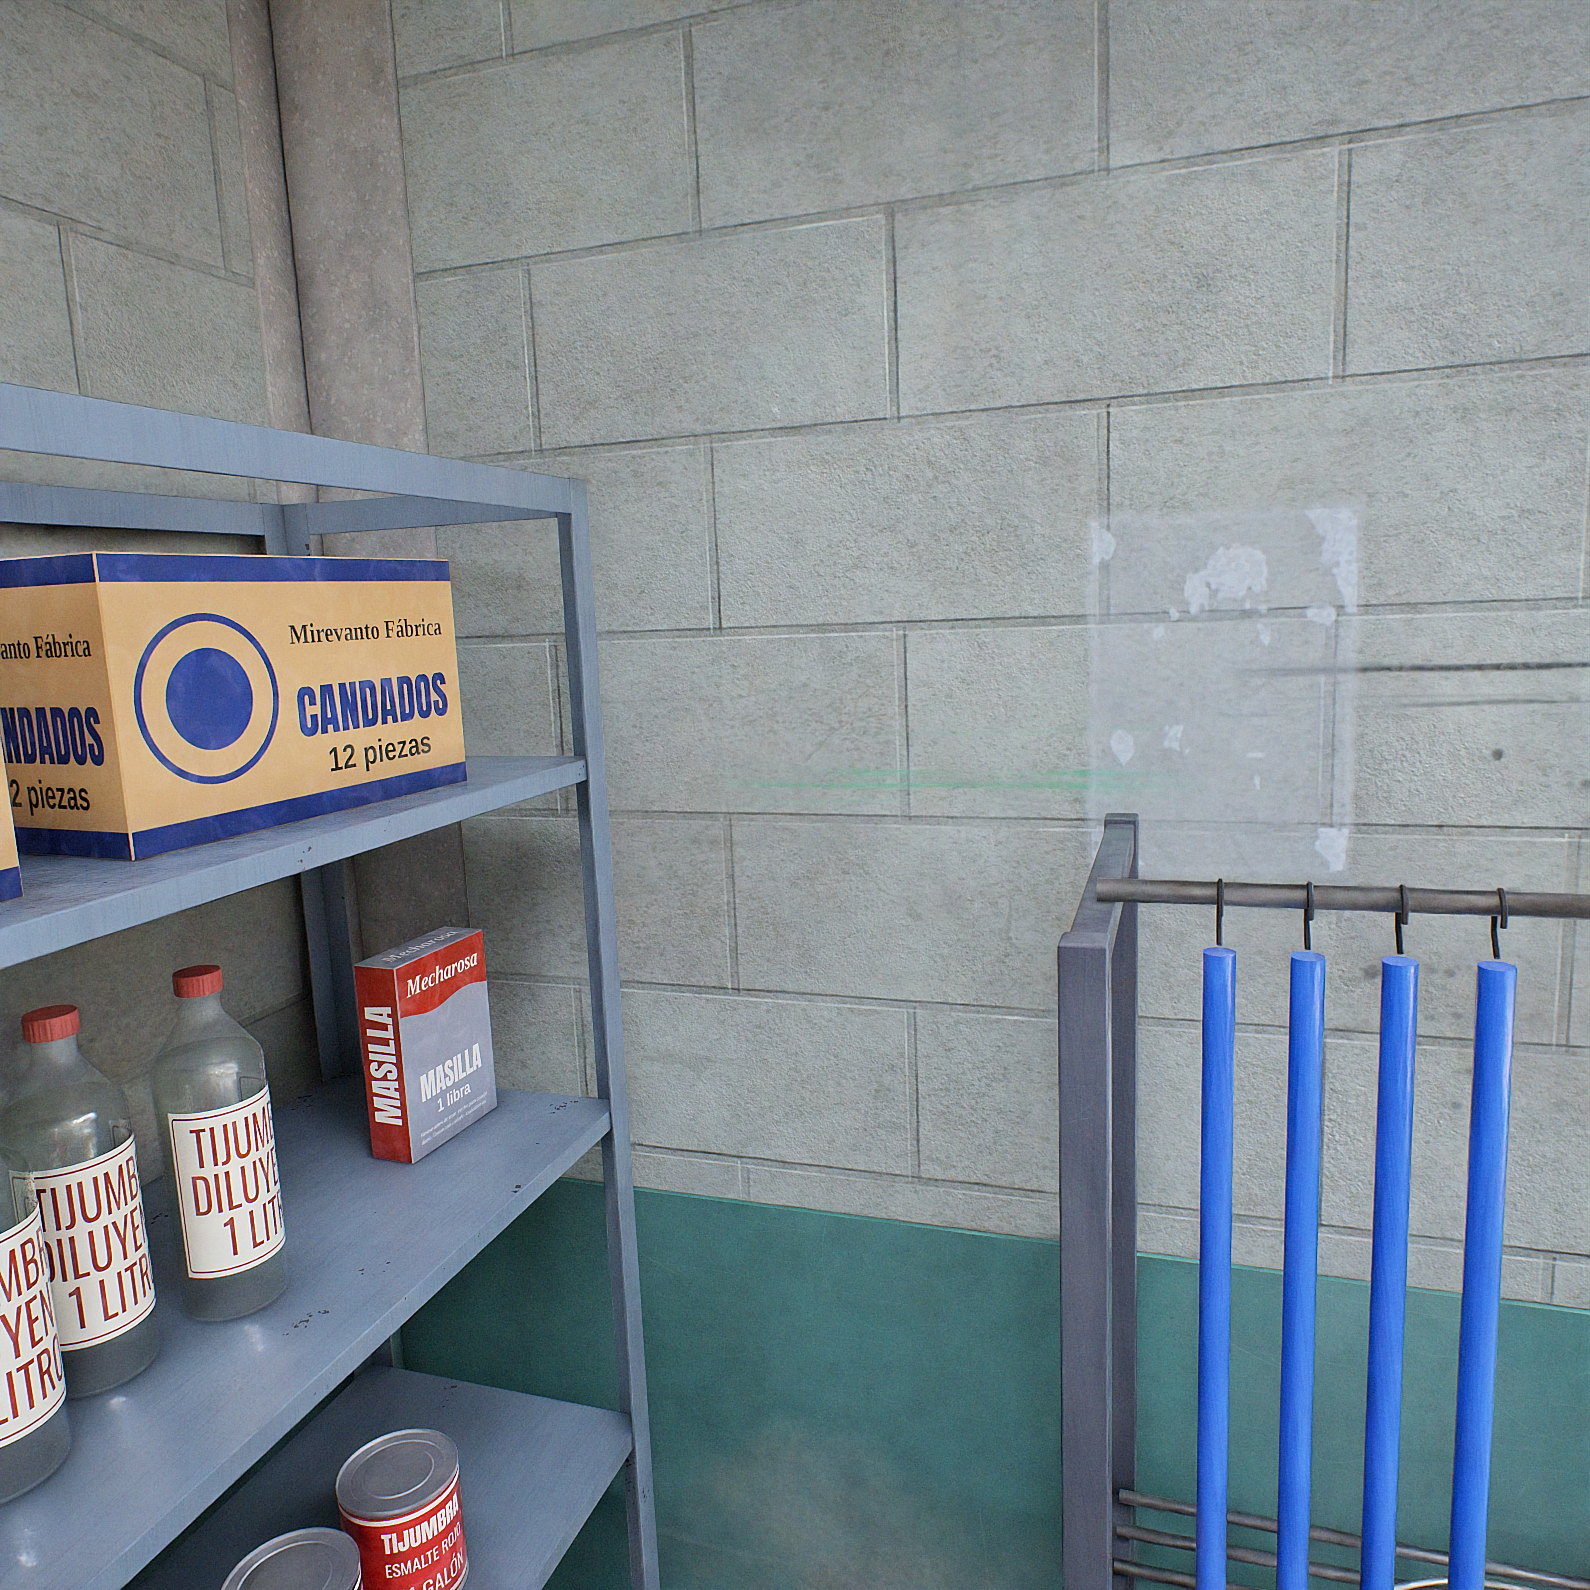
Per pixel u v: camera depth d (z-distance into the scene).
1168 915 1.160
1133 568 1.120
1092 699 1.151
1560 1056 1.070
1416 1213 1.131
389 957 1.168
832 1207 1.328
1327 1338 1.176
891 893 1.247
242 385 1.287
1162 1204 1.208
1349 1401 1.179
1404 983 0.757
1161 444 1.095
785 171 1.164
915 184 1.127
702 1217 1.384
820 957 1.284
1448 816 1.068
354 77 1.294
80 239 1.098
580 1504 1.220
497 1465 1.281
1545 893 0.732
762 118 1.163
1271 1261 1.182
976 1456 1.320
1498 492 1.017
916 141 1.121
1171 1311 1.223
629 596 1.288
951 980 1.241
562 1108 1.278
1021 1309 1.275
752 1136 1.346
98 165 1.115
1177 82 1.044
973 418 1.145
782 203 1.170
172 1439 0.783
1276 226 1.038
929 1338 1.315
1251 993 1.147
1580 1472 1.121
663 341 1.231
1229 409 1.072
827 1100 1.309
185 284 1.213
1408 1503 1.177
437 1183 1.121
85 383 1.104
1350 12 0.996
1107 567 1.127
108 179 1.126
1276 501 1.072
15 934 0.622
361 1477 1.110
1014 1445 1.303
